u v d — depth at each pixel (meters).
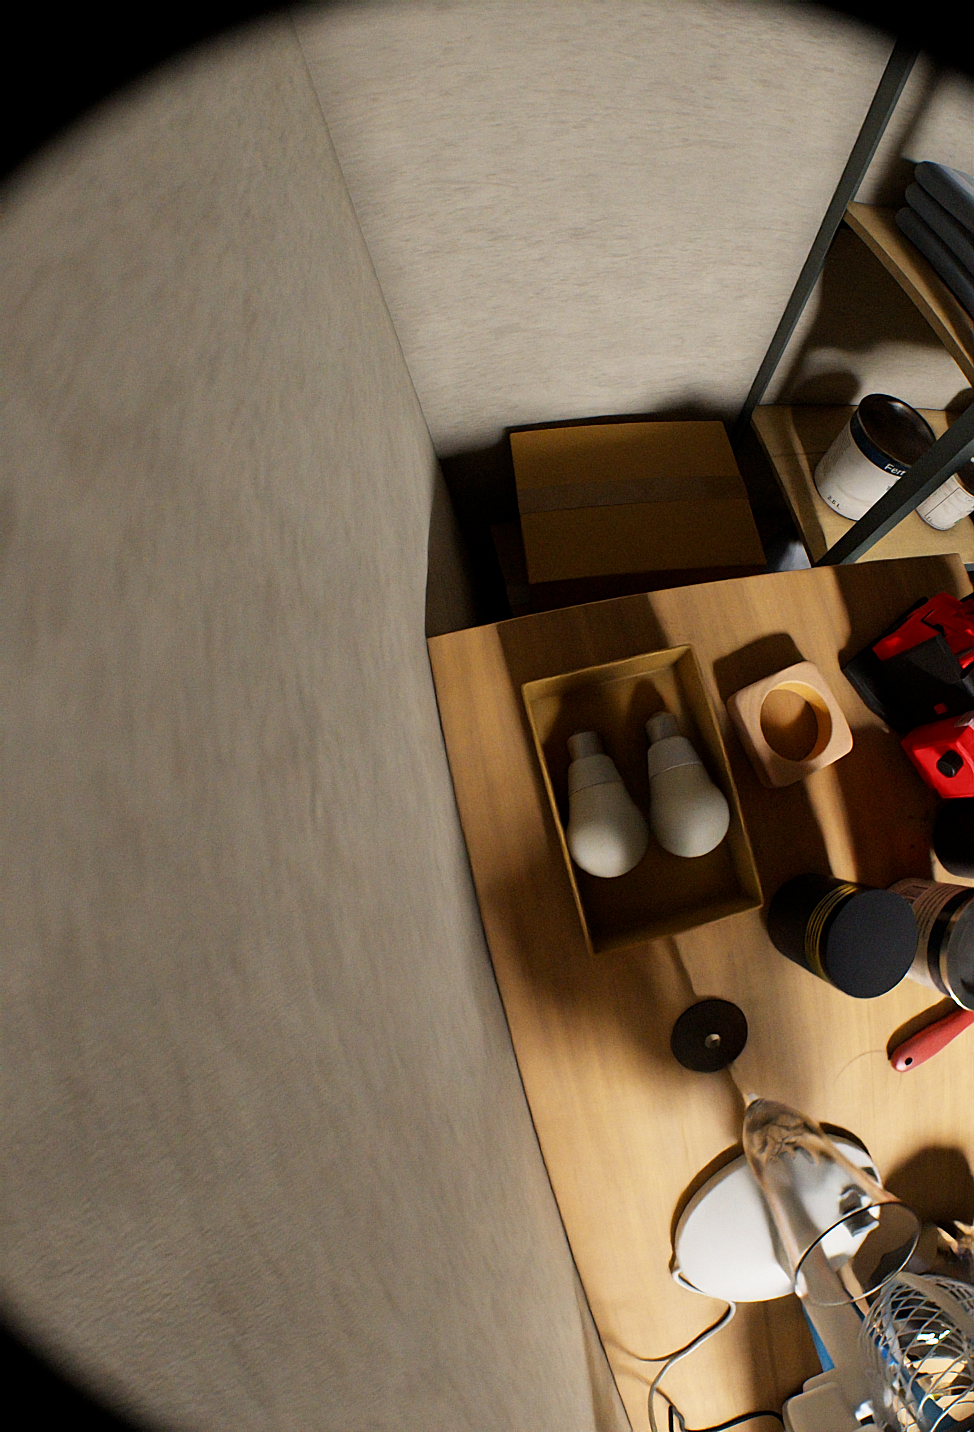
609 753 0.381
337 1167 0.103
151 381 0.087
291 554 0.168
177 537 0.100
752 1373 0.303
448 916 0.288
